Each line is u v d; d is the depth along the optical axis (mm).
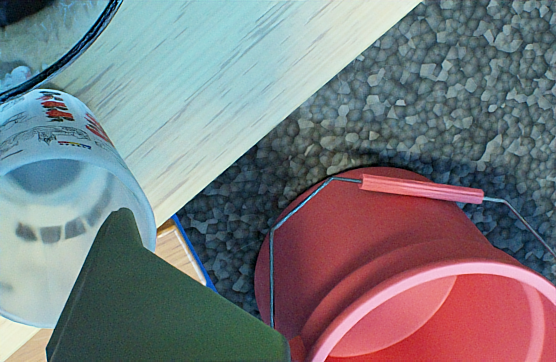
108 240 140
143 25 293
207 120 310
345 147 1179
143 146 309
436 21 1142
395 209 1095
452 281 1286
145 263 126
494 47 1172
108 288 116
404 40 1142
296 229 1140
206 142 313
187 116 308
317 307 1013
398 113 1178
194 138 312
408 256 996
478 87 1189
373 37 312
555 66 1202
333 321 964
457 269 961
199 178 317
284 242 1146
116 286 116
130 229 147
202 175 317
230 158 317
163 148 310
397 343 1303
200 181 318
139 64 298
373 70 1148
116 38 293
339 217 1108
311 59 310
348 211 1110
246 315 103
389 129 1184
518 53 1183
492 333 1193
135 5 290
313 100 1146
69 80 295
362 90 1155
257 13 300
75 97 297
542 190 1271
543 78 1205
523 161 1246
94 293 114
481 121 1209
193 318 103
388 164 1202
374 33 311
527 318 1116
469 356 1215
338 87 1146
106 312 106
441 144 1208
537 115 1224
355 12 307
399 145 1195
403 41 1142
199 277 667
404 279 952
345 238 1075
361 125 1173
